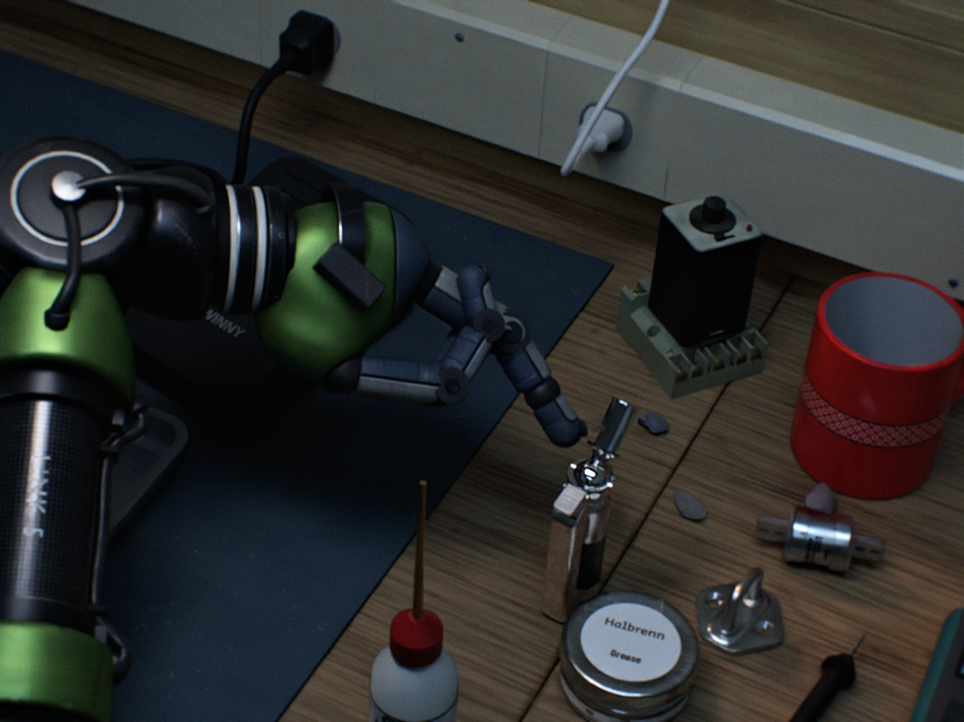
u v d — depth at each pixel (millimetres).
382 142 1231
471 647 912
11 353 775
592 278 1129
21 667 712
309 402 1034
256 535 957
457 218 1168
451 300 881
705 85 1058
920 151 1020
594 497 882
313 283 846
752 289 1134
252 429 1015
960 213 1020
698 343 1049
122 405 813
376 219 865
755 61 1070
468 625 923
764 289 1135
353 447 1009
